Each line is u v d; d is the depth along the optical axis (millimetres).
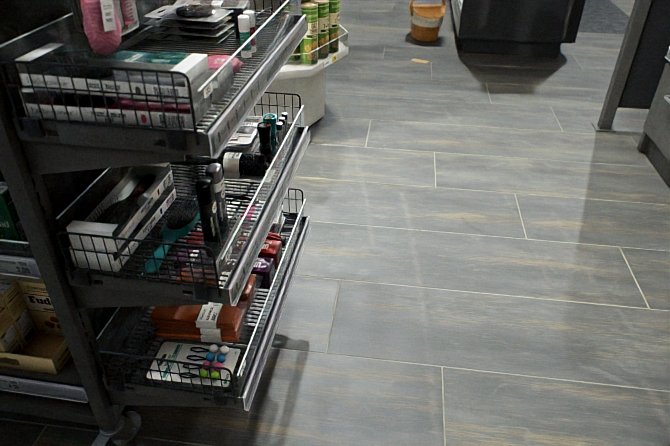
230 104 806
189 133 724
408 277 1712
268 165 1166
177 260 847
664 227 1950
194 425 1270
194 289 876
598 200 2095
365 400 1332
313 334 1509
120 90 723
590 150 2440
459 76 3205
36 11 807
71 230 880
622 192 2145
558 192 2141
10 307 1111
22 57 737
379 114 2743
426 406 1319
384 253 1811
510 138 2532
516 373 1404
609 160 2364
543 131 2598
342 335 1507
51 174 878
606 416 1301
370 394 1346
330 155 2378
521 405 1324
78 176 950
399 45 3690
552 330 1530
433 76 3201
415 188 2155
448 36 3874
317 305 1604
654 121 2233
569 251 1829
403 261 1777
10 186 812
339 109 2791
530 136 2552
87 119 754
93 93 734
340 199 2084
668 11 2309
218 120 752
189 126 739
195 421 1279
